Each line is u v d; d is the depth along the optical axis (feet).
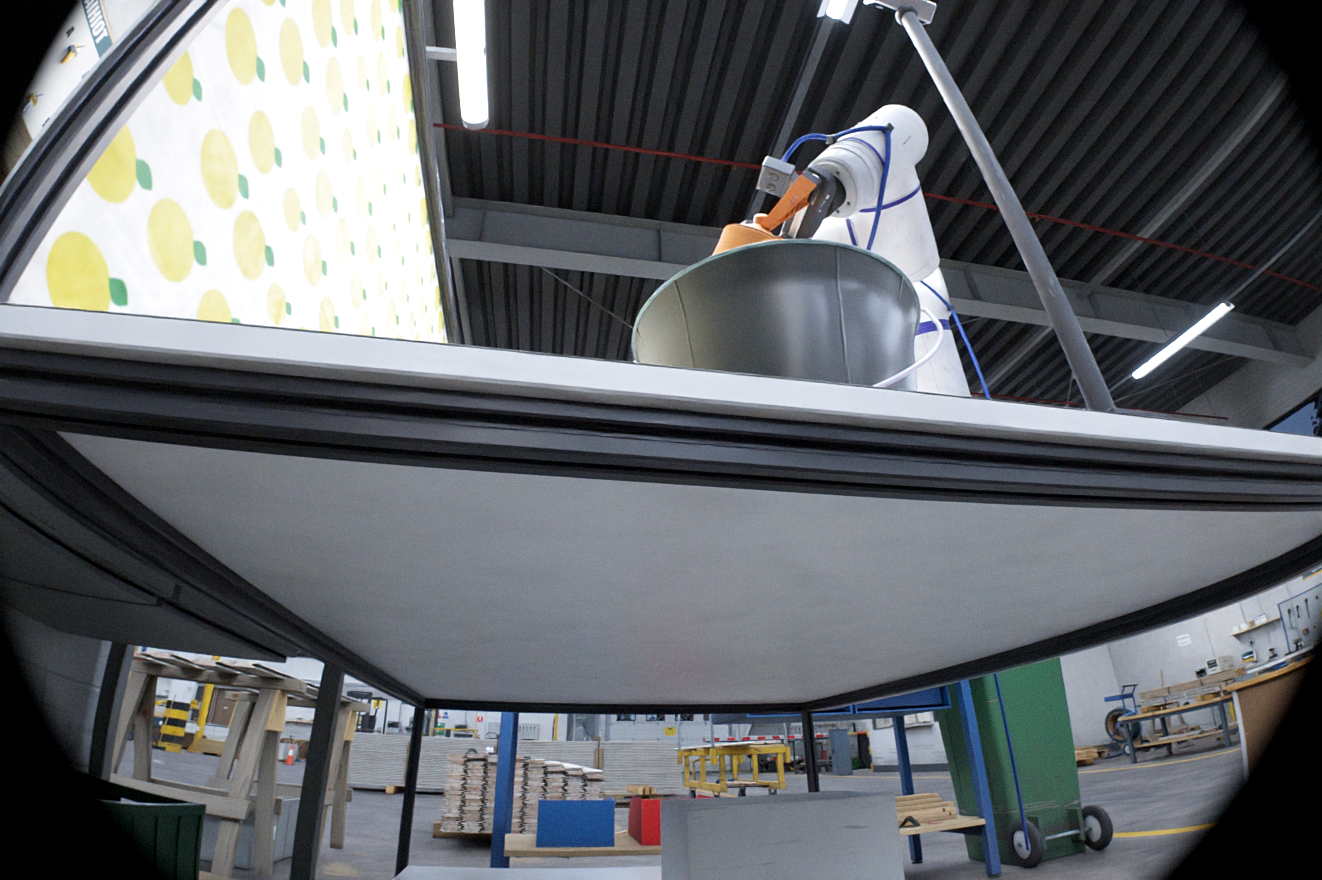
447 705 5.871
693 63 16.801
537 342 28.615
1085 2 14.801
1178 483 1.170
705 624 2.594
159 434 0.882
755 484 1.055
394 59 3.424
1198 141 18.336
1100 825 7.286
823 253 1.833
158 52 1.297
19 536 1.529
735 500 1.380
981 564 1.897
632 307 26.529
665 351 1.981
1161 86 16.748
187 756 37.704
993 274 24.203
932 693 8.382
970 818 7.432
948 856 8.746
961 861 8.219
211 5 1.450
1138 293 25.088
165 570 1.593
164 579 2.171
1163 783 12.991
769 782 17.982
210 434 0.898
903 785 9.131
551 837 6.667
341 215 2.951
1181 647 32.406
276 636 2.418
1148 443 1.176
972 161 19.851
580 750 27.299
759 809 3.313
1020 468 1.106
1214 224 21.901
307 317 2.677
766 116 18.730
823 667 3.943
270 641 3.145
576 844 6.671
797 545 1.670
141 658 6.800
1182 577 2.278
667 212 21.479
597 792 11.760
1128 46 15.760
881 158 2.648
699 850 3.145
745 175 20.662
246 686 7.283
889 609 2.427
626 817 17.821
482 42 6.400
